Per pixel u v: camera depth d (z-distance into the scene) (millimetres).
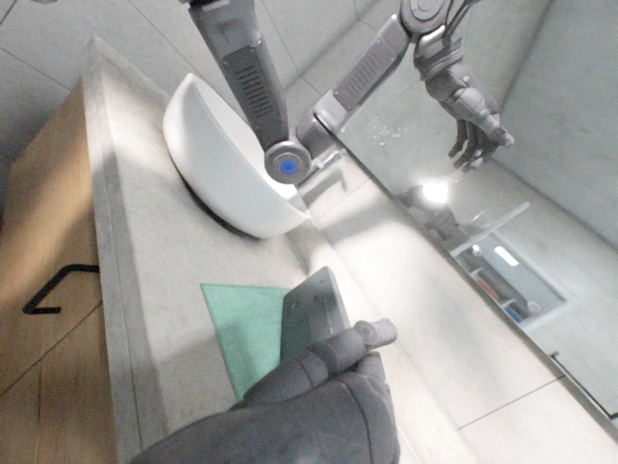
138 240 252
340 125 397
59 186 434
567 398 418
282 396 92
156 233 281
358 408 93
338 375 110
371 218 656
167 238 291
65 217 387
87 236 338
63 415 256
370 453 88
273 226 433
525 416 434
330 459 79
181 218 342
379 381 115
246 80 330
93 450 223
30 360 315
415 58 337
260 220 404
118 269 242
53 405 268
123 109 408
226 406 213
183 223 338
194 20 279
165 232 295
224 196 367
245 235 486
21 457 268
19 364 325
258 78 329
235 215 389
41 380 292
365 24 855
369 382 108
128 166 319
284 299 430
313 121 393
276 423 81
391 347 536
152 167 366
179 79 746
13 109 616
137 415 181
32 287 371
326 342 128
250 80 330
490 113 336
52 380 282
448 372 498
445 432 459
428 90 363
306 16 789
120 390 195
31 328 338
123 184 289
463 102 329
